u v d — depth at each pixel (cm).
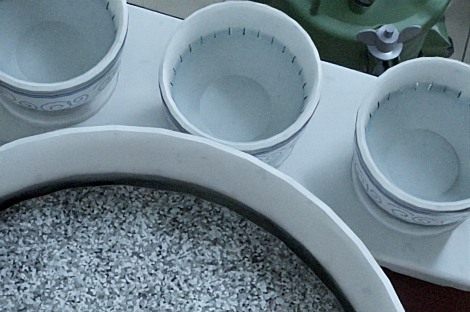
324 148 40.5
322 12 177.8
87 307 32.3
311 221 31.7
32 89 36.9
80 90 37.6
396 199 36.7
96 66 37.3
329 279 34.1
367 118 38.4
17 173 31.9
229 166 32.0
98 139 31.9
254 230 33.5
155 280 32.7
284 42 39.0
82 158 32.2
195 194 34.9
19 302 32.3
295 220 31.9
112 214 33.3
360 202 39.8
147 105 40.7
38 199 33.4
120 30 37.7
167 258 33.0
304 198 31.6
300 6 178.0
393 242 39.6
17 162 31.8
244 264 33.1
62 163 32.2
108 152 32.2
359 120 37.2
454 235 39.7
